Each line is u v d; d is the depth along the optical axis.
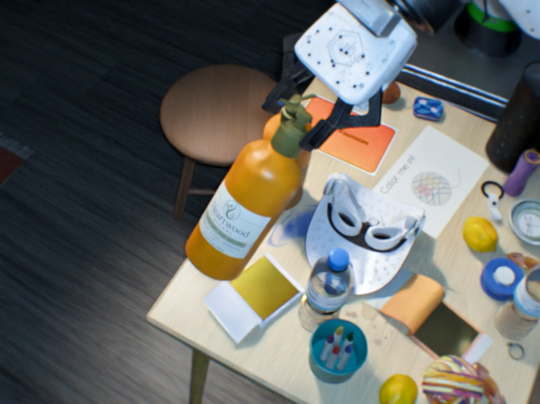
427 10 0.613
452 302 0.981
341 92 0.647
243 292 0.958
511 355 0.930
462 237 1.052
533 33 0.699
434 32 0.642
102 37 2.026
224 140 1.427
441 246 1.039
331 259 0.779
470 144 1.171
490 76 1.280
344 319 0.880
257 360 0.909
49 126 1.801
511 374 0.917
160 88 1.911
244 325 0.916
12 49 1.974
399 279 0.991
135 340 1.455
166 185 1.710
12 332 1.441
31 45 1.989
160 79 1.933
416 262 1.019
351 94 0.643
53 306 1.488
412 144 1.159
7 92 1.867
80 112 1.838
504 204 1.097
